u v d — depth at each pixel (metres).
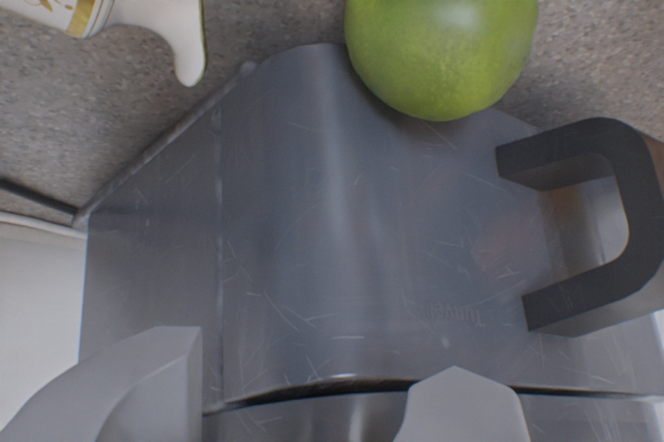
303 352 0.242
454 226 0.294
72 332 0.531
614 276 0.276
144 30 0.316
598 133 0.294
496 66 0.244
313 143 0.271
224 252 0.293
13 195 0.470
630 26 0.341
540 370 0.298
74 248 0.552
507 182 0.334
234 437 0.261
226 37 0.325
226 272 0.288
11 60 0.331
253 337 0.262
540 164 0.314
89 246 0.431
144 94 0.365
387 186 0.274
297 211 0.263
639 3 0.325
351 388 0.255
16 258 0.520
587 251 0.362
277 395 0.258
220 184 0.314
